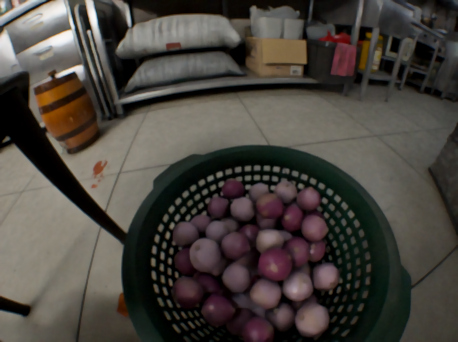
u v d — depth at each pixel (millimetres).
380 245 202
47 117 576
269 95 1171
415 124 904
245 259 323
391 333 113
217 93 1227
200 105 1064
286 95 1169
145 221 247
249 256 328
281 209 300
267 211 292
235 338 225
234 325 199
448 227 355
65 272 322
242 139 750
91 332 233
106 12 927
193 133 805
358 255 240
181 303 198
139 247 217
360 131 800
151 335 132
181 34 871
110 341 228
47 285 285
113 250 387
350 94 1267
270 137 756
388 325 119
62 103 588
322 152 670
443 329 177
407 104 1222
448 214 388
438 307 215
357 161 622
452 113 1211
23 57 586
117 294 305
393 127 850
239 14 1280
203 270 227
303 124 844
